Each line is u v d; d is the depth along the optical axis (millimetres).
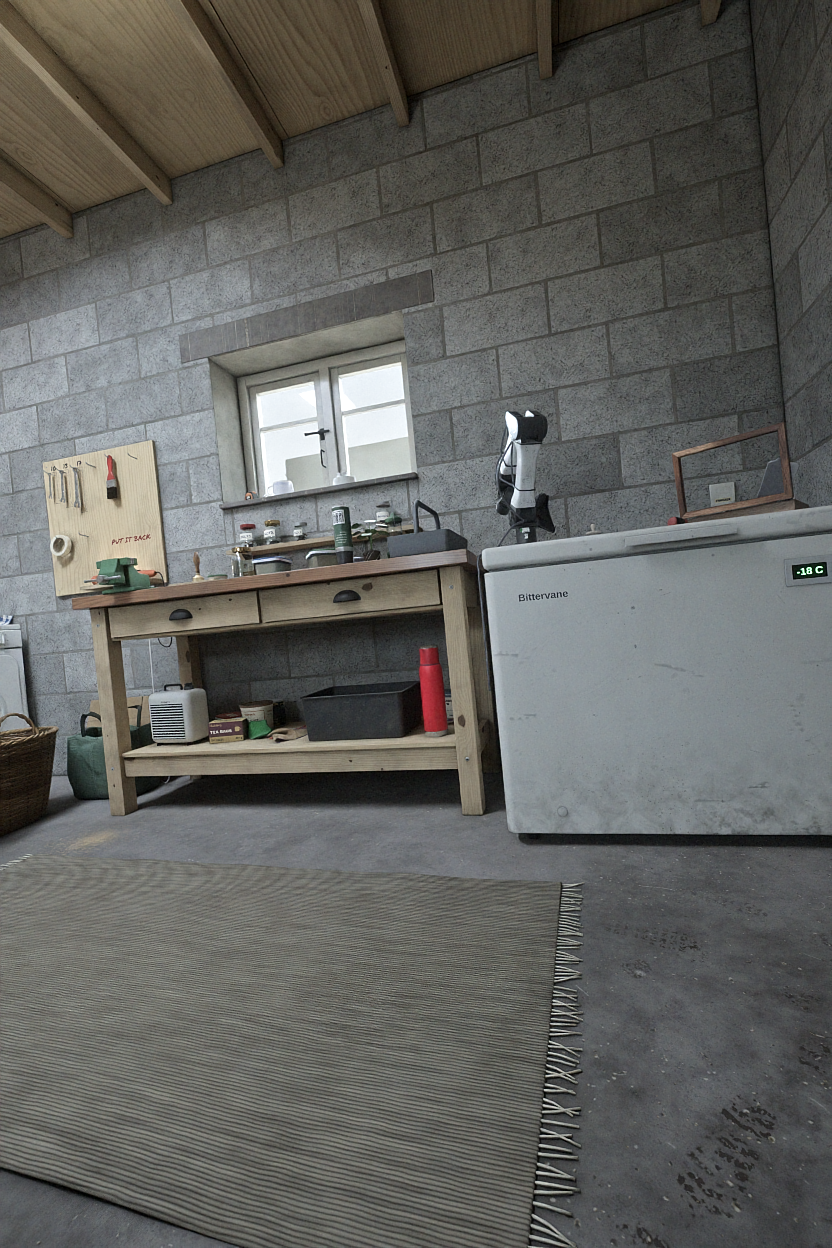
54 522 2839
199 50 1951
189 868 1550
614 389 2156
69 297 2790
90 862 1664
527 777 1490
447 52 2151
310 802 2063
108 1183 651
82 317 2774
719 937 1023
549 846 1484
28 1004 1004
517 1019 858
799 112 1712
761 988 882
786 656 1323
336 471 2715
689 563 1369
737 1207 572
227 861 1588
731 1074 730
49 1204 643
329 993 960
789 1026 801
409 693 2020
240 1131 708
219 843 1734
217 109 2294
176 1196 631
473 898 1239
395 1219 586
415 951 1060
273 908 1278
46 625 2903
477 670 2222
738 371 2045
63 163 2478
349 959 1053
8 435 2919
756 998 861
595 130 2138
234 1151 681
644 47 2086
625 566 1407
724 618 1354
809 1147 626
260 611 1964
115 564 1980
